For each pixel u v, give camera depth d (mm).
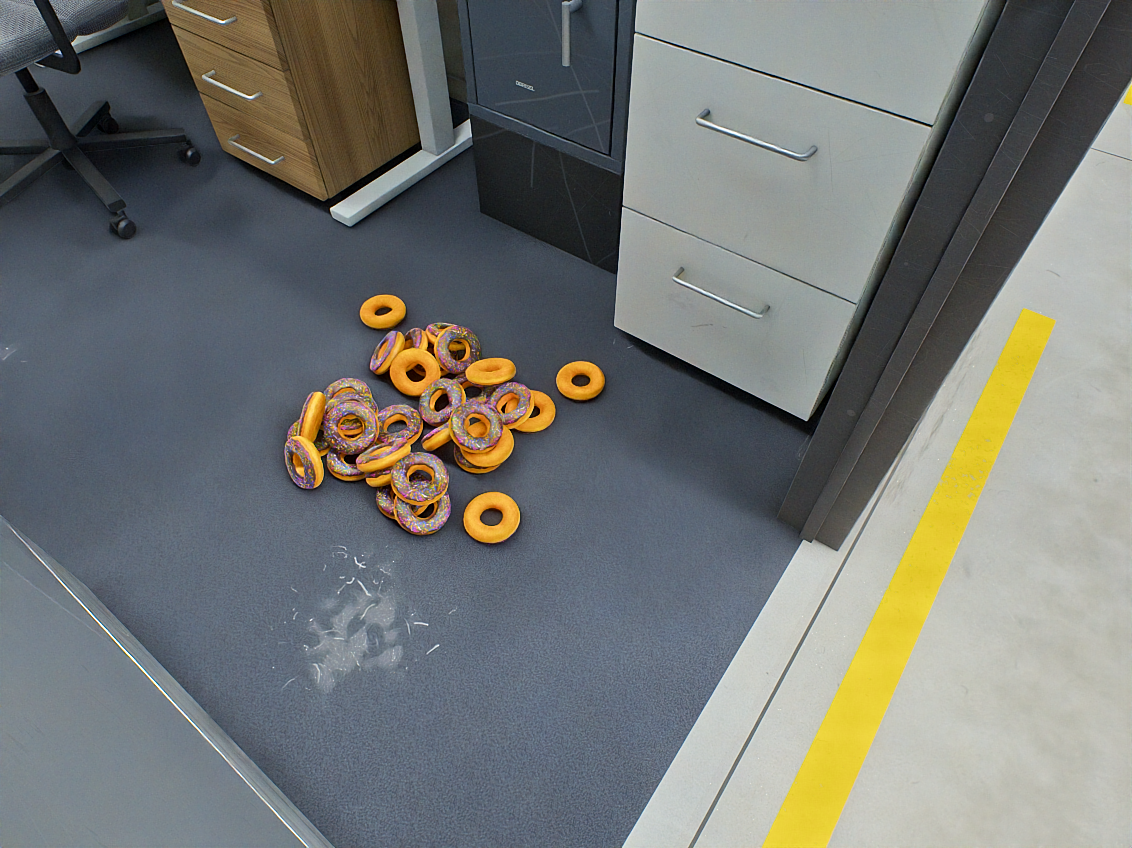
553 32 1435
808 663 1191
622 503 1380
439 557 1308
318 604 1251
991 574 1292
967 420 1510
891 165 1009
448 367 1528
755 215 1196
